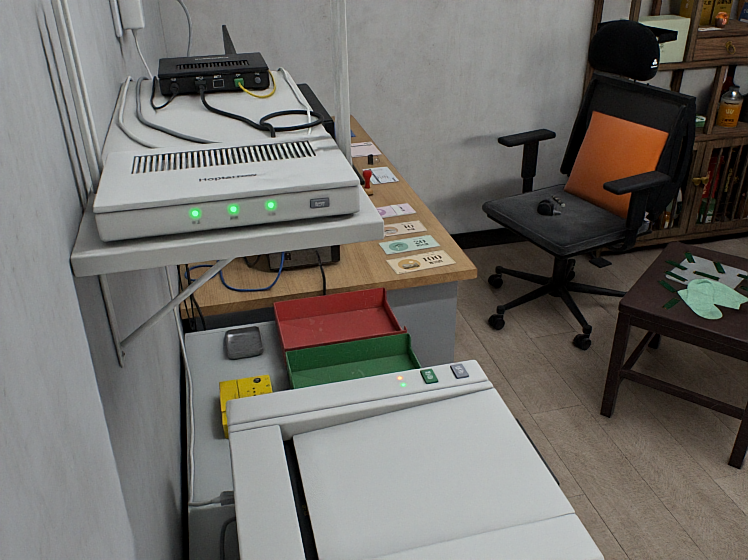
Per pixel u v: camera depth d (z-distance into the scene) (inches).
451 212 130.35
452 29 113.97
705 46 113.25
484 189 129.73
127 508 24.63
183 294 26.39
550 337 107.40
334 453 33.94
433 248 69.18
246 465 32.20
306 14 107.32
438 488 31.41
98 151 24.28
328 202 22.35
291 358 50.68
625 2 119.03
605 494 79.26
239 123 32.76
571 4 116.87
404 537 29.26
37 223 17.81
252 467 32.08
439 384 37.27
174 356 50.29
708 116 120.22
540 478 31.38
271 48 108.45
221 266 26.19
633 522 75.68
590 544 27.97
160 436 36.35
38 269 17.31
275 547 28.11
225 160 24.24
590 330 103.07
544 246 98.27
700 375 98.35
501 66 119.06
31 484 14.51
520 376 98.87
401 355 52.92
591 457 84.48
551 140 128.25
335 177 22.48
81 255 20.84
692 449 85.38
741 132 123.00
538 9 115.89
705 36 112.30
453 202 129.43
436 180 126.39
